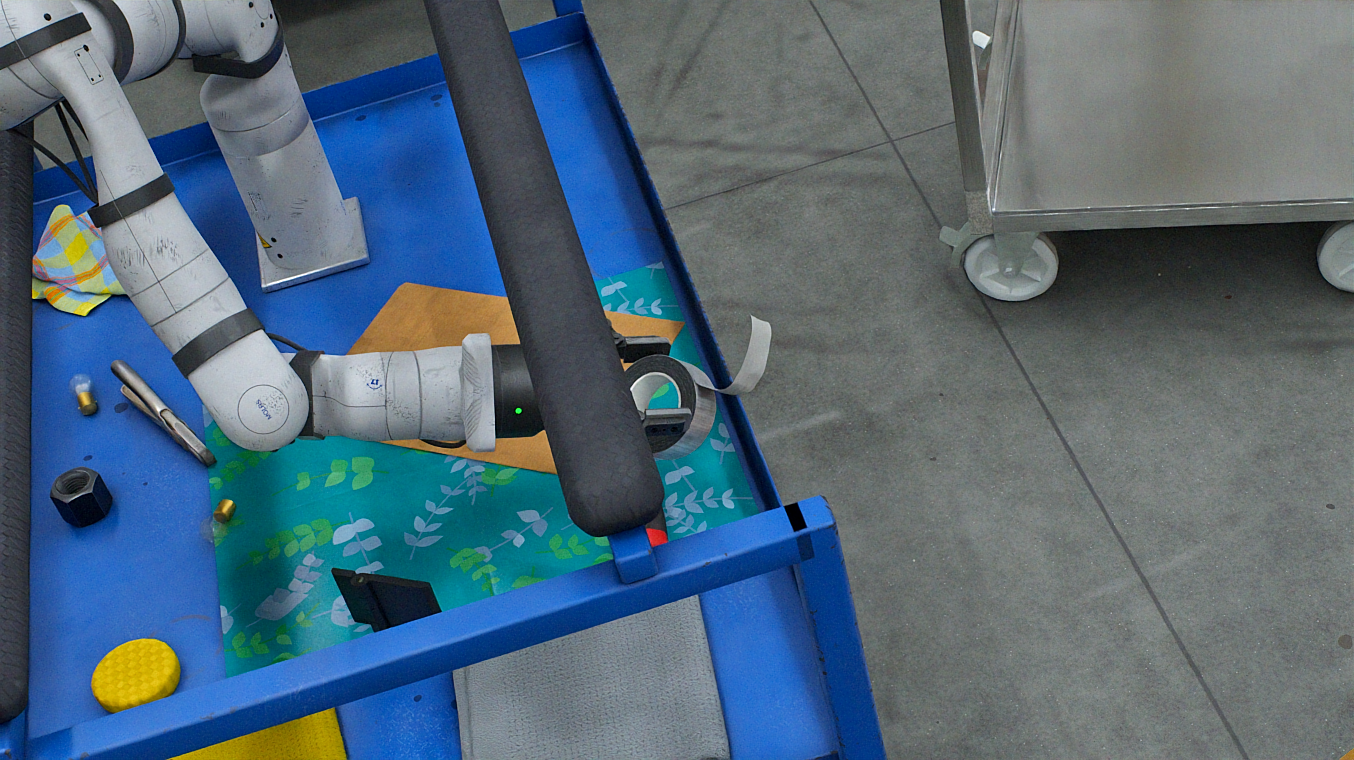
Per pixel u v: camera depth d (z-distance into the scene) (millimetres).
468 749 1560
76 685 1701
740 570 1267
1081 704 2261
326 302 2020
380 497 1797
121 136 1485
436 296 1991
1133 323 2692
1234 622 2303
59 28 1456
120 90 1510
